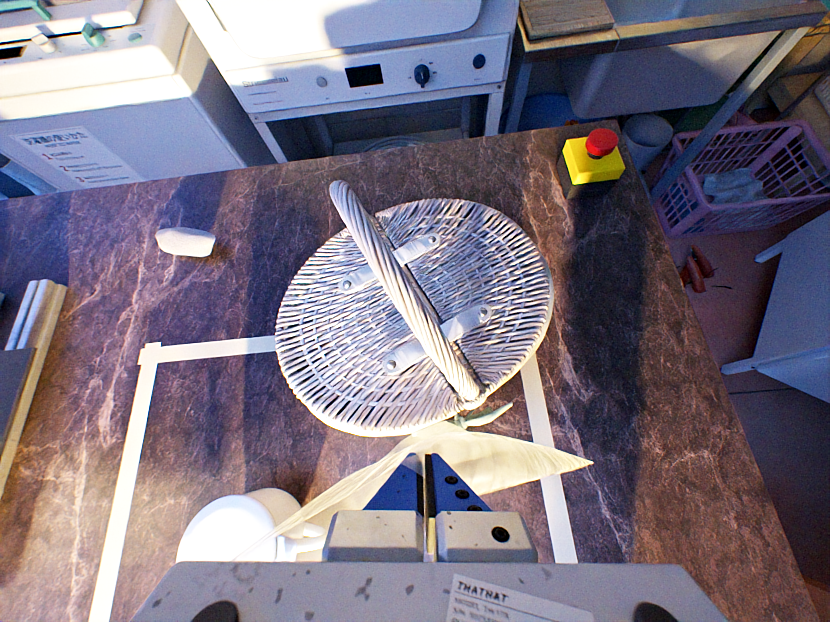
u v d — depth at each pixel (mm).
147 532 402
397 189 552
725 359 1217
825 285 955
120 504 415
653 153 1217
